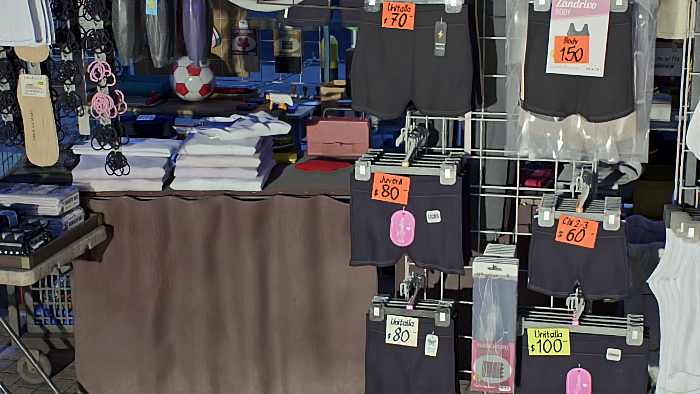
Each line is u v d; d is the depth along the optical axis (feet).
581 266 9.913
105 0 10.842
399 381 10.765
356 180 10.153
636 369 10.117
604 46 9.446
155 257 12.921
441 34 9.622
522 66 9.756
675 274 9.938
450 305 10.607
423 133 10.440
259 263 12.924
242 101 18.573
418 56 9.717
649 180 16.883
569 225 9.870
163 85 18.831
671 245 10.142
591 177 11.158
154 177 12.857
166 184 13.157
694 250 9.718
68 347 13.872
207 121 14.328
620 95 9.538
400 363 10.725
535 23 9.548
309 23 10.693
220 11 19.039
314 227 12.844
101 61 10.823
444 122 10.526
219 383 13.401
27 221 11.806
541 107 9.707
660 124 15.903
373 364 10.790
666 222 10.086
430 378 10.670
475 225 10.812
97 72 10.847
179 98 18.881
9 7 10.297
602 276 9.894
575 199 10.273
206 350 13.230
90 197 12.855
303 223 12.769
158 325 13.152
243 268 12.925
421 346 10.632
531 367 10.337
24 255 11.314
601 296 9.943
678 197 10.741
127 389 13.375
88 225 12.426
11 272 11.275
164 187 13.033
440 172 9.959
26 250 11.470
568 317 10.350
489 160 10.641
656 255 13.235
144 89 18.912
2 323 12.800
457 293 11.492
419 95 9.781
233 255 12.951
